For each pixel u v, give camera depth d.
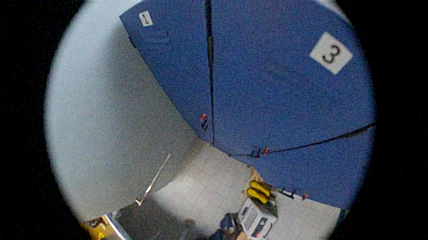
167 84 0.342
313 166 0.163
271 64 0.096
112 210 0.314
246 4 0.057
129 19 0.123
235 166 1.431
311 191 0.186
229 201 1.188
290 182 0.292
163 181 1.015
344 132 0.073
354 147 0.057
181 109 0.553
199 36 0.115
